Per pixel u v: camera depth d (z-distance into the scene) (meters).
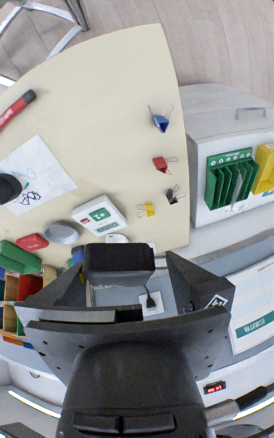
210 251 0.568
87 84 0.139
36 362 0.480
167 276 0.571
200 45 0.420
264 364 0.961
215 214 0.561
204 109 0.395
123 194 0.318
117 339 0.054
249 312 0.389
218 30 0.297
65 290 0.101
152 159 0.257
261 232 0.525
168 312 0.498
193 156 0.360
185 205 0.383
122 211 0.363
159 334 0.055
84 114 0.174
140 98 0.167
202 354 0.059
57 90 0.136
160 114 0.190
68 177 0.256
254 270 0.456
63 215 0.338
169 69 0.133
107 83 0.143
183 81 0.636
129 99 0.167
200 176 0.386
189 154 0.384
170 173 0.290
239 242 0.539
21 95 0.123
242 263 0.497
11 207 0.280
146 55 0.115
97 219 0.327
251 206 0.560
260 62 0.406
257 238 0.517
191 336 0.056
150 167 0.272
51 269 0.567
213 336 0.057
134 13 0.260
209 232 0.609
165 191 0.330
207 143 0.301
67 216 0.343
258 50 0.326
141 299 0.544
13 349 0.535
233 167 0.339
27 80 0.109
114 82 0.144
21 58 0.343
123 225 0.369
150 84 0.151
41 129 0.174
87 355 0.050
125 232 0.442
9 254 0.368
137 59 0.120
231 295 0.078
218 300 0.077
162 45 0.103
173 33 0.371
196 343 0.057
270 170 0.382
